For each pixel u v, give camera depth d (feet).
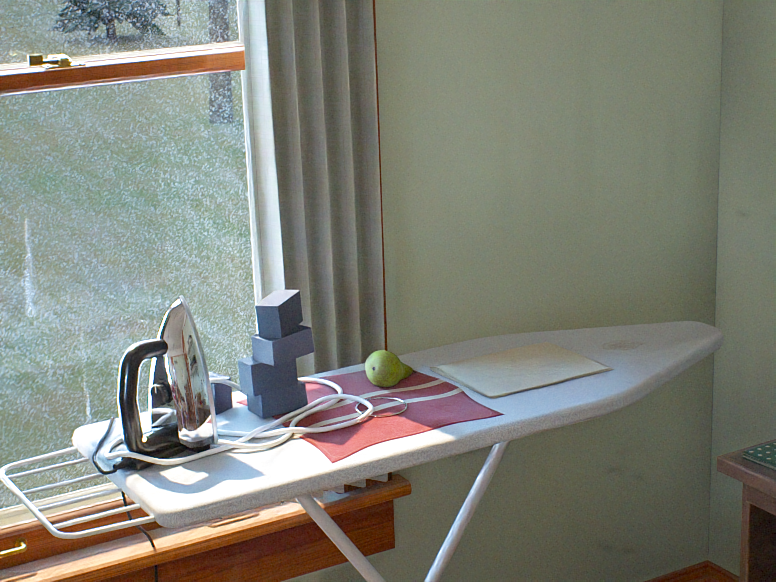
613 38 9.193
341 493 8.827
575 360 8.134
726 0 9.554
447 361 8.231
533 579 9.846
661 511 10.311
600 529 10.054
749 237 9.740
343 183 8.213
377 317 8.488
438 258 8.890
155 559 8.177
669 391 10.097
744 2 9.421
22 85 7.507
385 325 8.722
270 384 7.440
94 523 8.251
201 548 8.314
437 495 9.282
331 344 8.365
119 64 7.741
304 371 8.363
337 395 7.634
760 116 9.470
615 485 10.035
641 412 10.008
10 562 8.047
